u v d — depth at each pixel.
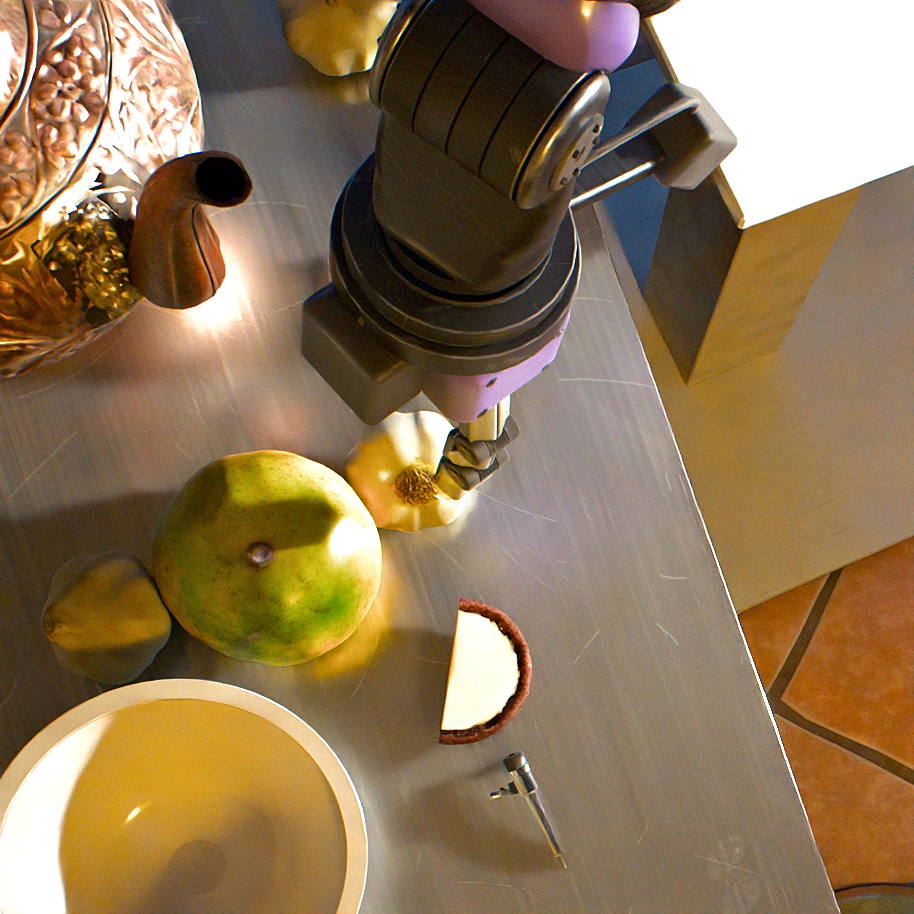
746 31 0.683
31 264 0.527
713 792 0.666
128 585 0.596
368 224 0.448
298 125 0.671
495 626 0.646
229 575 0.580
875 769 1.566
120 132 0.535
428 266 0.473
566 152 0.387
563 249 0.464
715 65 0.678
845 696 1.570
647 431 0.682
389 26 0.380
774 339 1.542
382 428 0.621
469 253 0.431
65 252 0.531
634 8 0.385
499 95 0.376
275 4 0.676
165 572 0.591
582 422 0.677
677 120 0.503
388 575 0.653
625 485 0.677
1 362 0.551
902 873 1.557
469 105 0.377
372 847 0.637
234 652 0.602
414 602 0.653
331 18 0.647
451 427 0.634
